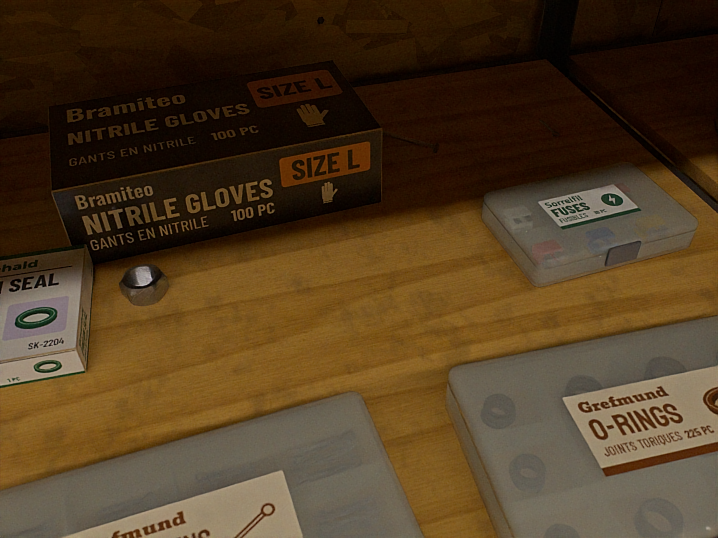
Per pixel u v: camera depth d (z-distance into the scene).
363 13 0.721
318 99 0.567
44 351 0.429
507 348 0.459
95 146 0.517
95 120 0.545
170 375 0.445
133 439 0.409
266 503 0.338
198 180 0.508
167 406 0.427
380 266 0.520
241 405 0.427
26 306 0.458
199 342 0.465
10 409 0.426
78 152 0.511
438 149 0.639
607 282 0.505
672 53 0.783
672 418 0.373
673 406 0.379
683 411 0.376
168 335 0.470
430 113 0.688
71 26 0.649
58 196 0.479
